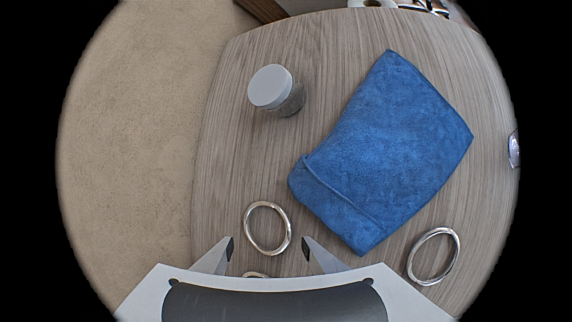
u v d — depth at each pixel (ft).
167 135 1.011
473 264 0.319
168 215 1.033
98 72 0.450
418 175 0.521
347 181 0.591
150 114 0.882
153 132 0.919
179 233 1.100
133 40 0.603
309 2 1.134
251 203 0.883
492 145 0.351
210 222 1.019
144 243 0.843
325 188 0.616
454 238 0.412
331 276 0.280
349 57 0.722
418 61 0.560
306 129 0.789
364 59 0.687
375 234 0.571
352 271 0.287
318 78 0.787
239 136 0.969
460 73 0.441
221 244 0.530
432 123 0.513
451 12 1.674
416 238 0.520
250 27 1.468
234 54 1.110
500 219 0.266
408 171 0.532
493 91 0.314
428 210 0.514
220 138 1.043
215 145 1.058
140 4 0.475
